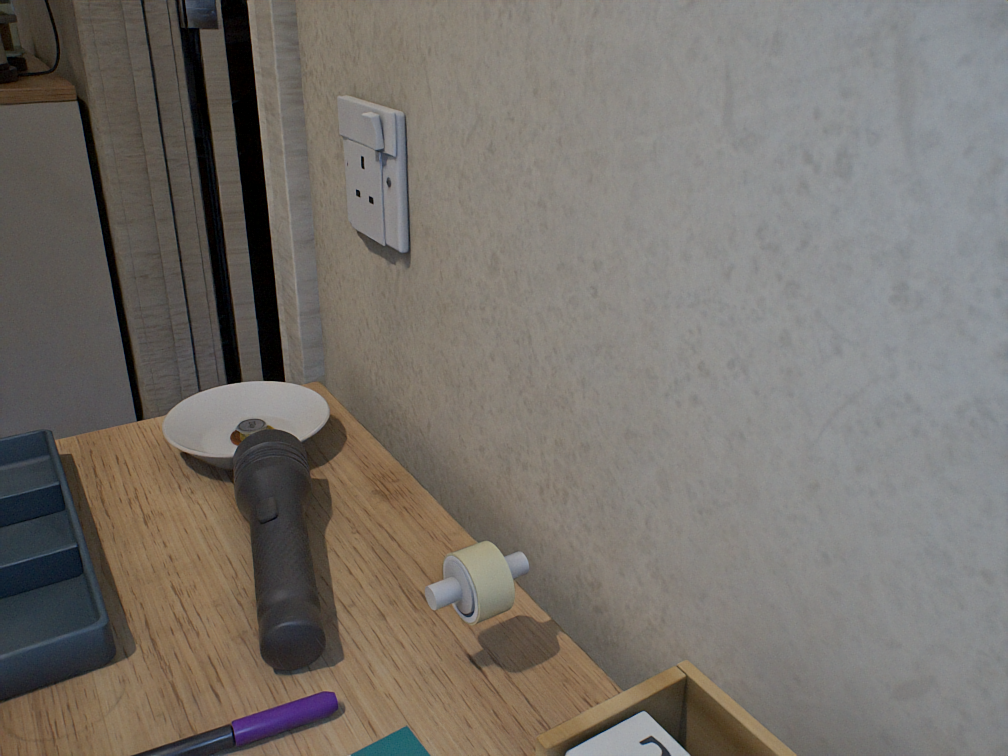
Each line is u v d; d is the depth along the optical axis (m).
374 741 0.371
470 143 0.455
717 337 0.328
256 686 0.398
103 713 0.383
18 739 0.369
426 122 0.492
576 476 0.435
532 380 0.452
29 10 2.164
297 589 0.414
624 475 0.399
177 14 1.457
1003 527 0.246
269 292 3.248
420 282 0.544
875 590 0.290
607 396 0.398
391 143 0.515
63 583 0.457
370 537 0.504
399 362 0.600
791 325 0.297
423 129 0.497
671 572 0.384
